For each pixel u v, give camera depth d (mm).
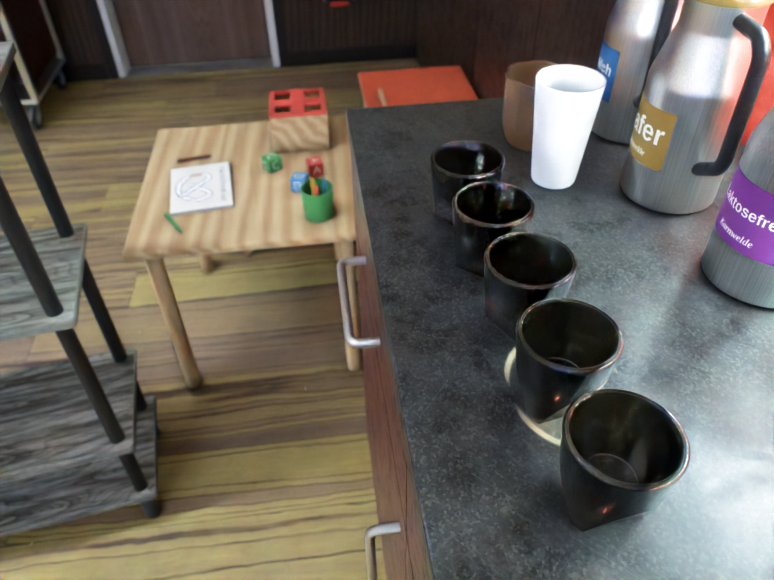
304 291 2069
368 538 745
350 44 3413
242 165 1698
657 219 761
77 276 1134
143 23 3321
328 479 1549
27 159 1110
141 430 1531
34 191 2557
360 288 1138
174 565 1398
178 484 1548
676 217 763
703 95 667
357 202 964
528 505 487
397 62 3461
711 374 580
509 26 1872
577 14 1400
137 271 2164
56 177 2635
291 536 1442
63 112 3088
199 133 1838
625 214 770
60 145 2840
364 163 873
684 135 699
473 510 484
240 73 3394
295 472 1566
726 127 690
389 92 2296
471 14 2282
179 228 1472
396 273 696
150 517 1476
